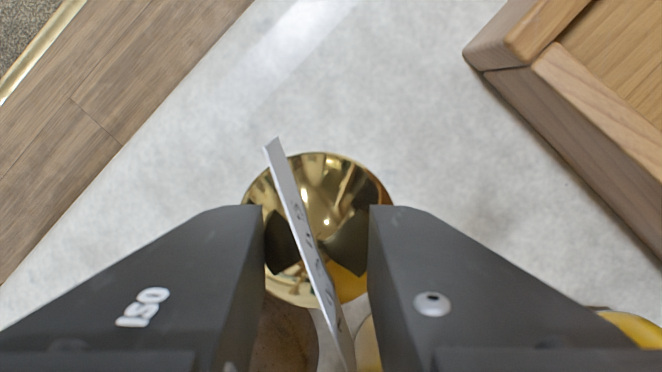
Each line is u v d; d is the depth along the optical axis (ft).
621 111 0.419
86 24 3.357
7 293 0.632
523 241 0.623
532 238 0.623
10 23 3.343
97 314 0.247
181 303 0.258
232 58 0.567
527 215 0.616
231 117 0.578
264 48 0.563
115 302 0.258
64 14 3.332
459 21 0.563
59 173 3.579
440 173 0.602
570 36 0.541
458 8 0.560
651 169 0.416
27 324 0.237
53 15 3.339
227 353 0.249
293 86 0.572
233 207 0.406
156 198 0.598
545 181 0.607
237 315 0.281
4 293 0.636
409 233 0.357
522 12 0.443
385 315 0.319
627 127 0.418
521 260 0.629
